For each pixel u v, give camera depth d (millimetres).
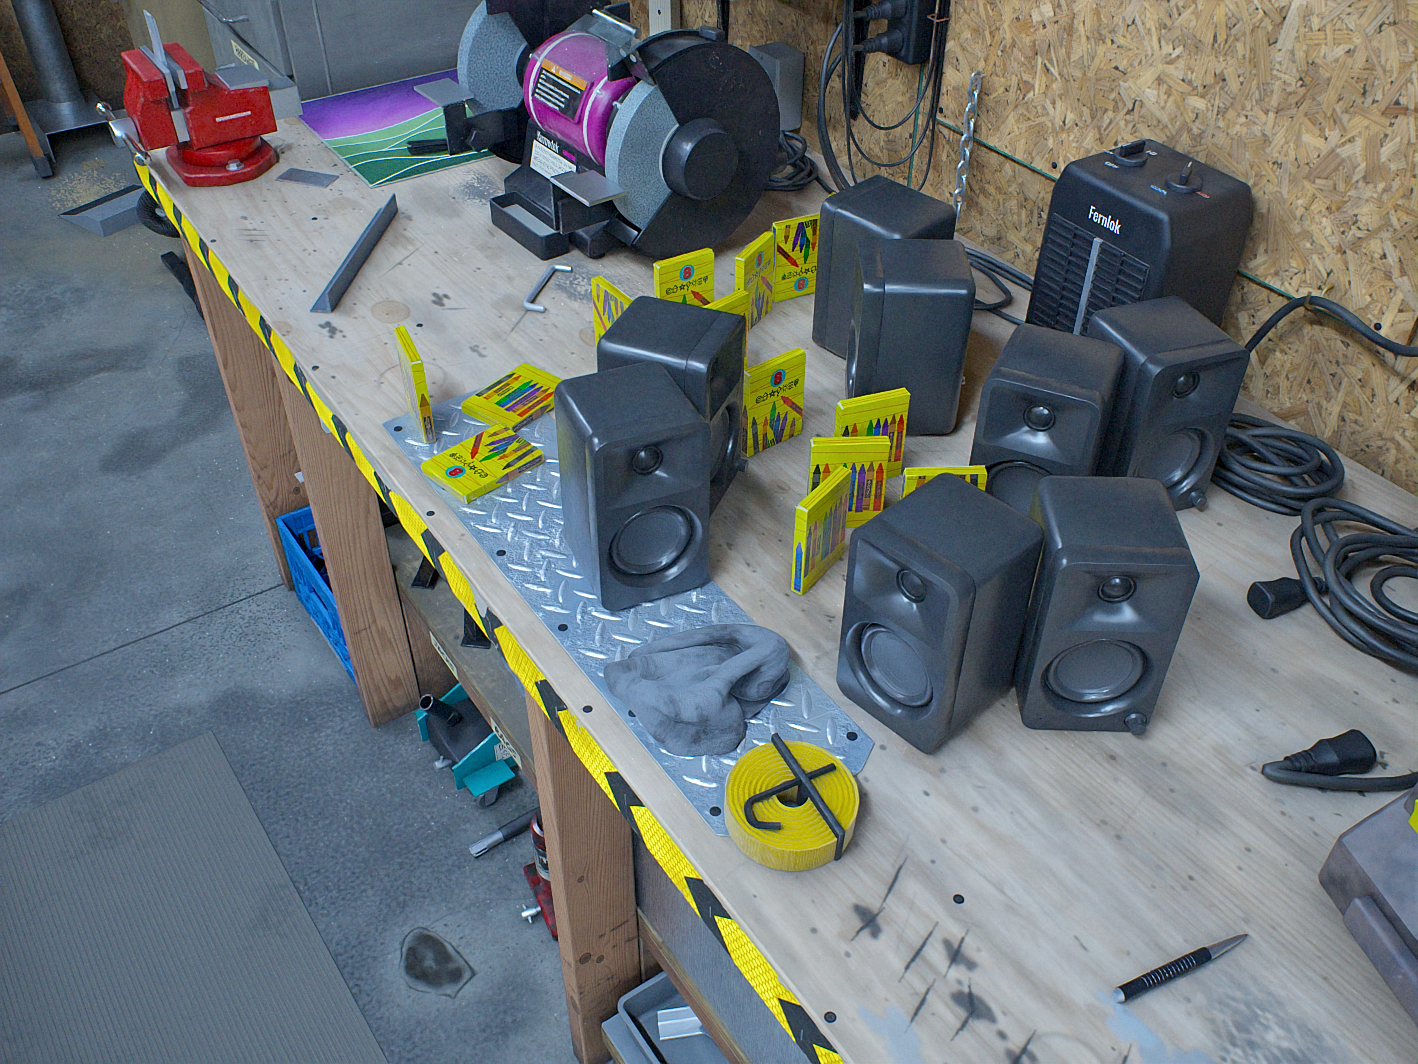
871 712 994
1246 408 1324
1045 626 914
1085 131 1375
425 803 1989
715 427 1124
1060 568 879
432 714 1951
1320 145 1155
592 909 1439
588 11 1622
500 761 1981
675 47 1373
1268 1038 797
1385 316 1163
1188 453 1164
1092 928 856
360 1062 1666
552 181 1416
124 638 2259
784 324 1445
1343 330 1216
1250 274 1267
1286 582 1082
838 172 1563
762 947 844
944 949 843
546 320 1448
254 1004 1727
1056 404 1039
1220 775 956
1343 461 1256
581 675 1029
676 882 941
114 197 3567
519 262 1551
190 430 2737
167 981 1752
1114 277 1231
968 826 919
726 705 972
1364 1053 790
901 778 952
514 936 1812
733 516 1184
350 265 1502
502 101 1652
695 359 1065
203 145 1695
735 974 1300
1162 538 893
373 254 1564
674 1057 1527
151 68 1616
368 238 1554
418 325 1437
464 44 1593
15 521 2502
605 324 1341
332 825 1956
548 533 1161
